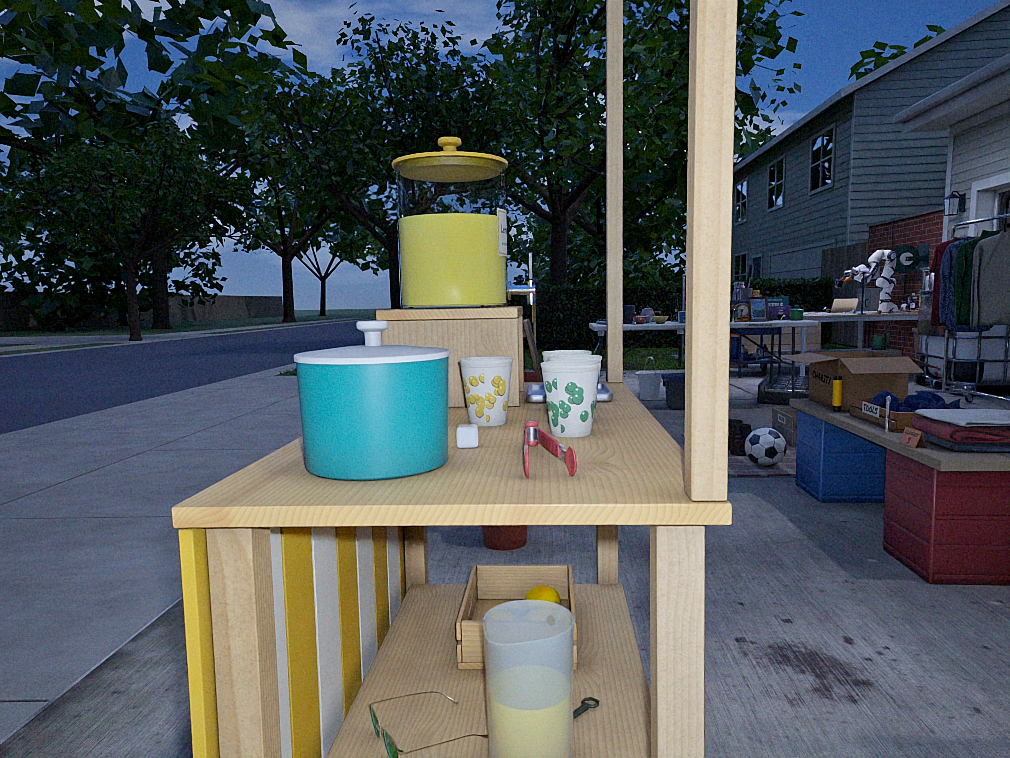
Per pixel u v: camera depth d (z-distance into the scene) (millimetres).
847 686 1766
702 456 617
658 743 671
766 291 13314
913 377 8025
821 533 2878
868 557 2612
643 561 2604
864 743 1547
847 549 2696
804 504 3276
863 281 7760
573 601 1253
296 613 909
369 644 1262
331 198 15898
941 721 1625
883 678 1801
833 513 3136
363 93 13922
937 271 5887
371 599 1278
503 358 1064
